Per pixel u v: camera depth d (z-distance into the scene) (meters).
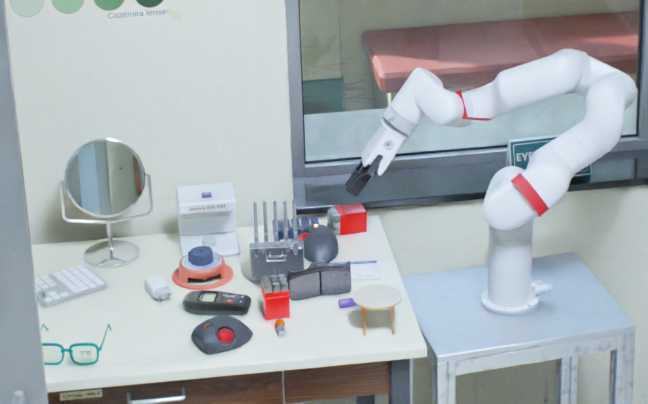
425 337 3.938
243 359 3.690
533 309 4.032
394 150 3.990
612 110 3.762
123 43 4.089
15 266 2.555
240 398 3.750
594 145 3.817
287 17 4.275
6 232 2.532
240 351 3.720
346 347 3.722
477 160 4.494
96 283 3.978
